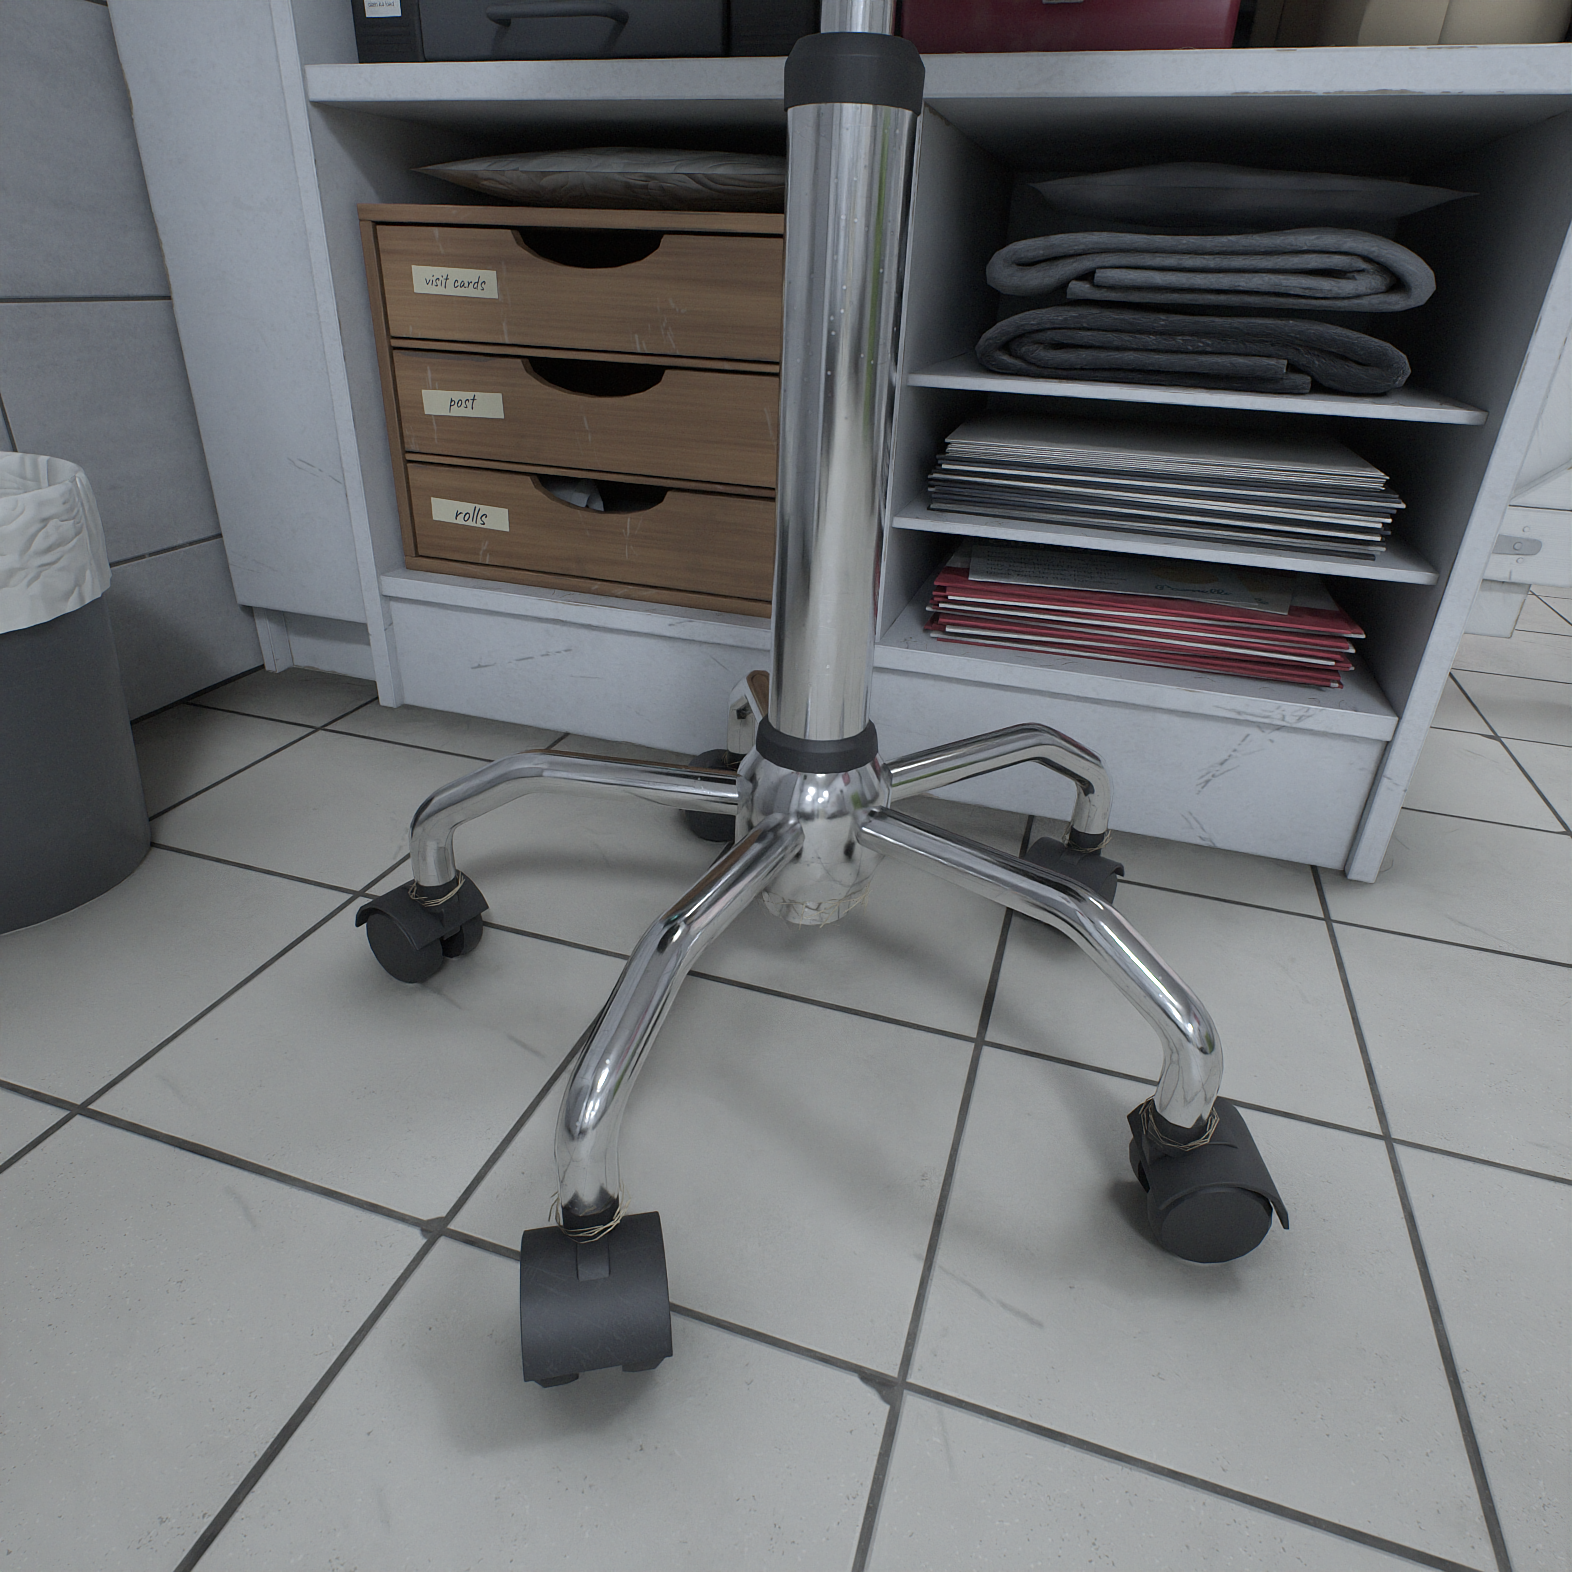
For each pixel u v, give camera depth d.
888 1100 0.519
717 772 0.520
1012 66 0.593
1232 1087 0.537
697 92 0.650
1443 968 0.638
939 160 0.687
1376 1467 0.366
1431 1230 0.459
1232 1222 0.423
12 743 0.577
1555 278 0.554
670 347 0.753
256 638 1.005
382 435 0.863
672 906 0.406
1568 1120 0.524
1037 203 1.026
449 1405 0.374
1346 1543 0.343
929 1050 0.554
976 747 0.557
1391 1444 0.373
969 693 0.773
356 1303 0.409
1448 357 0.714
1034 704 0.761
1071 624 0.755
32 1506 0.339
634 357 0.766
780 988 0.597
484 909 0.594
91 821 0.635
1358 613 0.832
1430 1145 0.505
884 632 0.788
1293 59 0.552
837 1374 0.390
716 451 0.775
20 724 0.578
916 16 0.631
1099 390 0.674
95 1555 0.327
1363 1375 0.397
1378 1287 0.432
